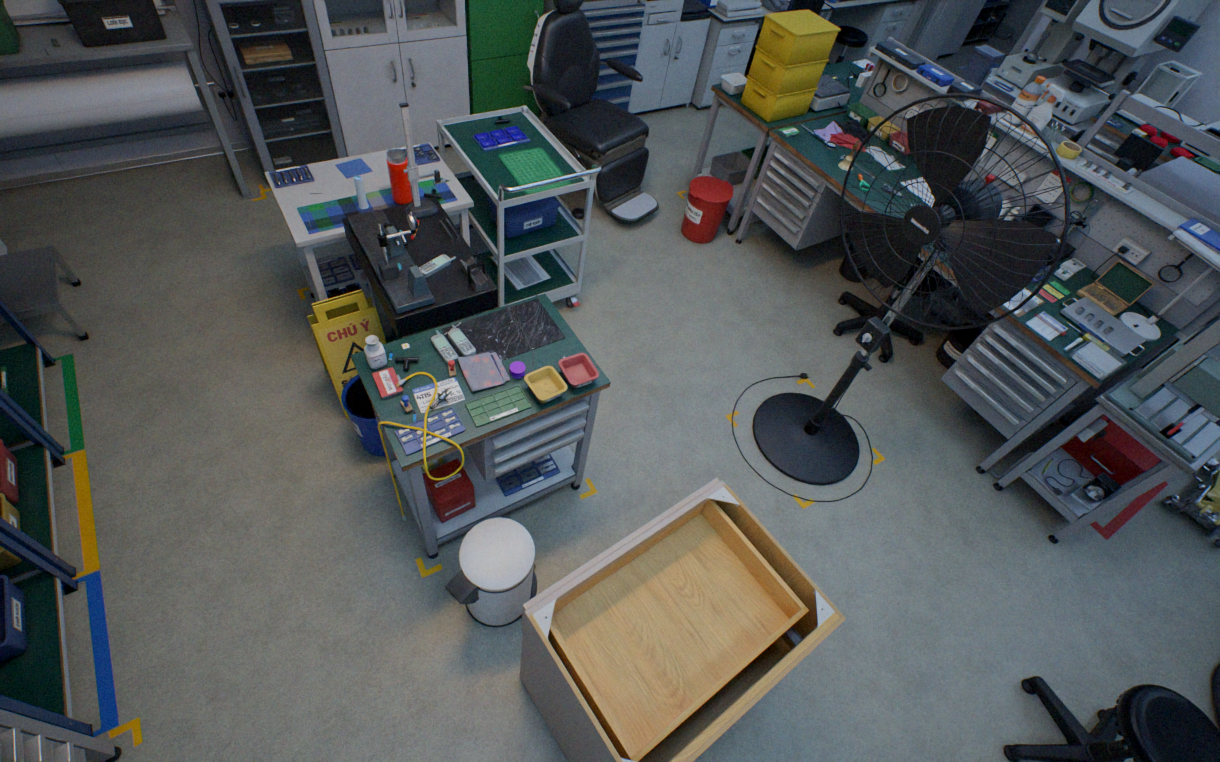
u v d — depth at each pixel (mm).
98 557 2300
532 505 2667
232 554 2371
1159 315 2692
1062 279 2892
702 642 1799
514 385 2075
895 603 2595
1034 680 2387
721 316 3599
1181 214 2632
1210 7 4084
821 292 3862
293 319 3163
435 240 2423
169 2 3246
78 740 1743
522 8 3881
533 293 3274
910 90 3452
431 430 1916
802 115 3649
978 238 1860
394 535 2502
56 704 1882
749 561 1934
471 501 2401
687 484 2837
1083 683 2480
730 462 2946
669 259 3876
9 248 3221
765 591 1924
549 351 2194
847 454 3029
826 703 2304
